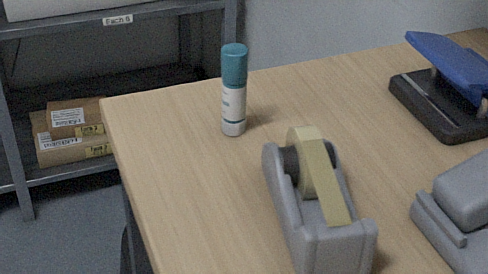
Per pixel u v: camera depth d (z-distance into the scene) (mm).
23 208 1762
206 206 571
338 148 639
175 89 716
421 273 518
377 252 533
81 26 1506
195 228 550
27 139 1854
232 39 1673
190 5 1574
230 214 564
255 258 525
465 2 882
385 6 1066
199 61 2241
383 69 756
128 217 781
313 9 1321
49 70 2061
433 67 708
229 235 544
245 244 537
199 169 610
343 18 1208
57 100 2008
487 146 646
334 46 1265
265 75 742
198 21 2145
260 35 1641
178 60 2208
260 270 516
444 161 627
